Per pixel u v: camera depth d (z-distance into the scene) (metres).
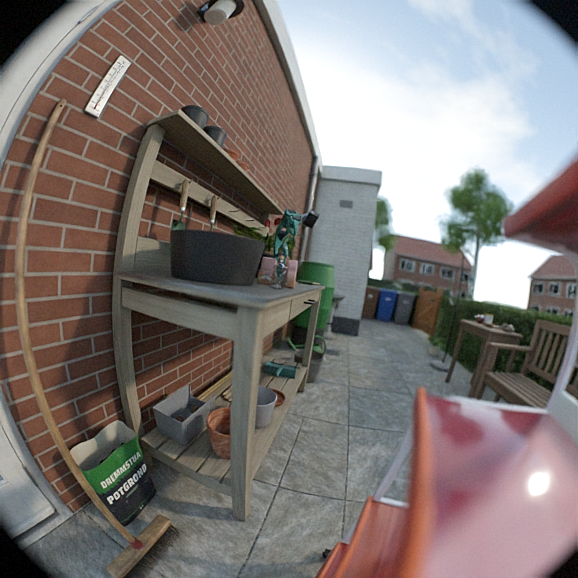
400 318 5.606
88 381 0.462
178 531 0.374
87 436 0.416
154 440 0.608
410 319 5.824
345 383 1.889
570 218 0.109
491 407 0.240
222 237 0.513
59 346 0.366
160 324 0.805
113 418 0.547
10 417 0.169
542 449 0.114
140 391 0.699
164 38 0.312
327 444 1.064
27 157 0.163
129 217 0.513
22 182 0.179
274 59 1.058
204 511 0.521
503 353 1.860
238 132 1.029
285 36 0.939
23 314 0.196
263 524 0.524
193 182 0.755
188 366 1.027
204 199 0.853
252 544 0.424
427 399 0.282
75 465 0.216
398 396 1.693
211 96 0.712
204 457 0.611
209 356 1.226
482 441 0.167
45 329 0.321
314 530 0.515
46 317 0.325
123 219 0.515
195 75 0.560
